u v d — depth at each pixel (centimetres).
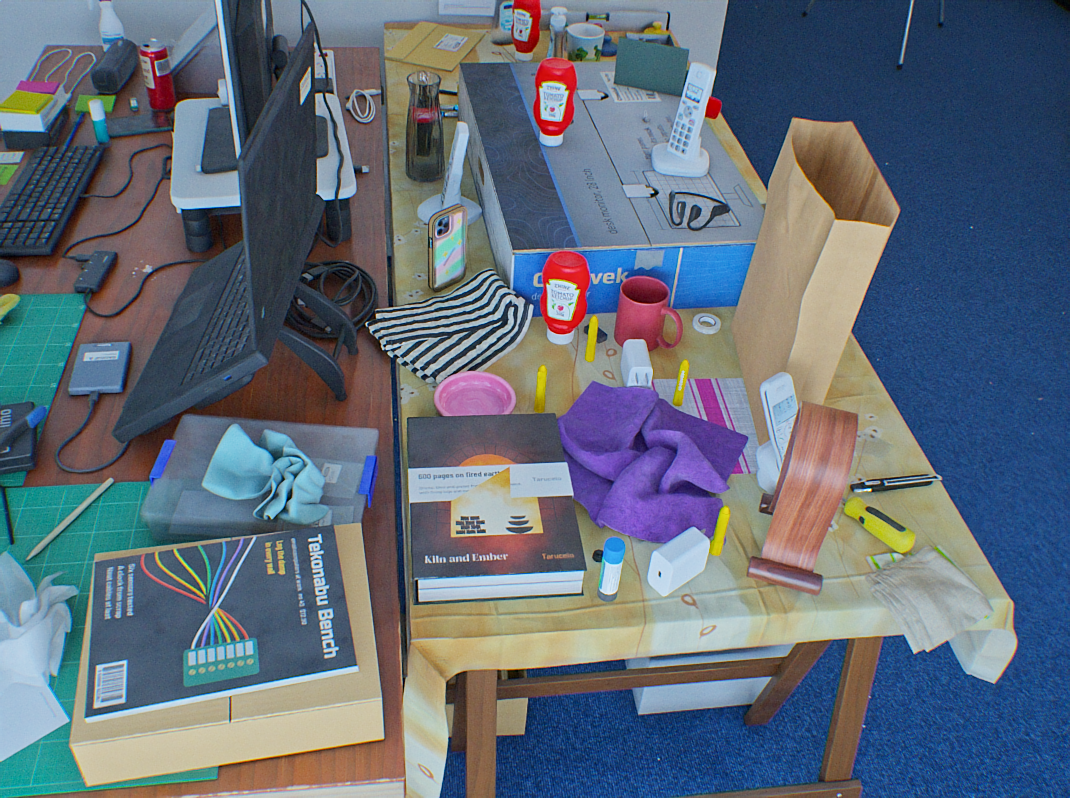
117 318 168.2
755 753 198.9
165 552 120.1
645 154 195.3
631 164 191.9
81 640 120.5
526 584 128.9
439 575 126.0
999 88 452.5
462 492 136.9
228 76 151.1
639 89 217.7
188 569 118.5
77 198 192.2
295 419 152.1
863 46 481.4
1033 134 418.4
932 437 272.4
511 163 189.6
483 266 187.5
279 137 131.7
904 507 146.4
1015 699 211.5
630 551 137.3
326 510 130.0
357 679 109.4
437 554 128.5
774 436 142.0
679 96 216.0
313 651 110.7
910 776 197.0
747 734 201.9
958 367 296.4
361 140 220.2
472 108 206.3
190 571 118.3
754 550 138.7
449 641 125.2
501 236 177.9
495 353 167.5
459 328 167.4
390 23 273.9
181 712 105.3
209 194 177.3
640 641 129.8
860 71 458.4
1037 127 423.8
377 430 151.2
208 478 130.6
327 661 109.7
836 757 164.6
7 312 164.1
